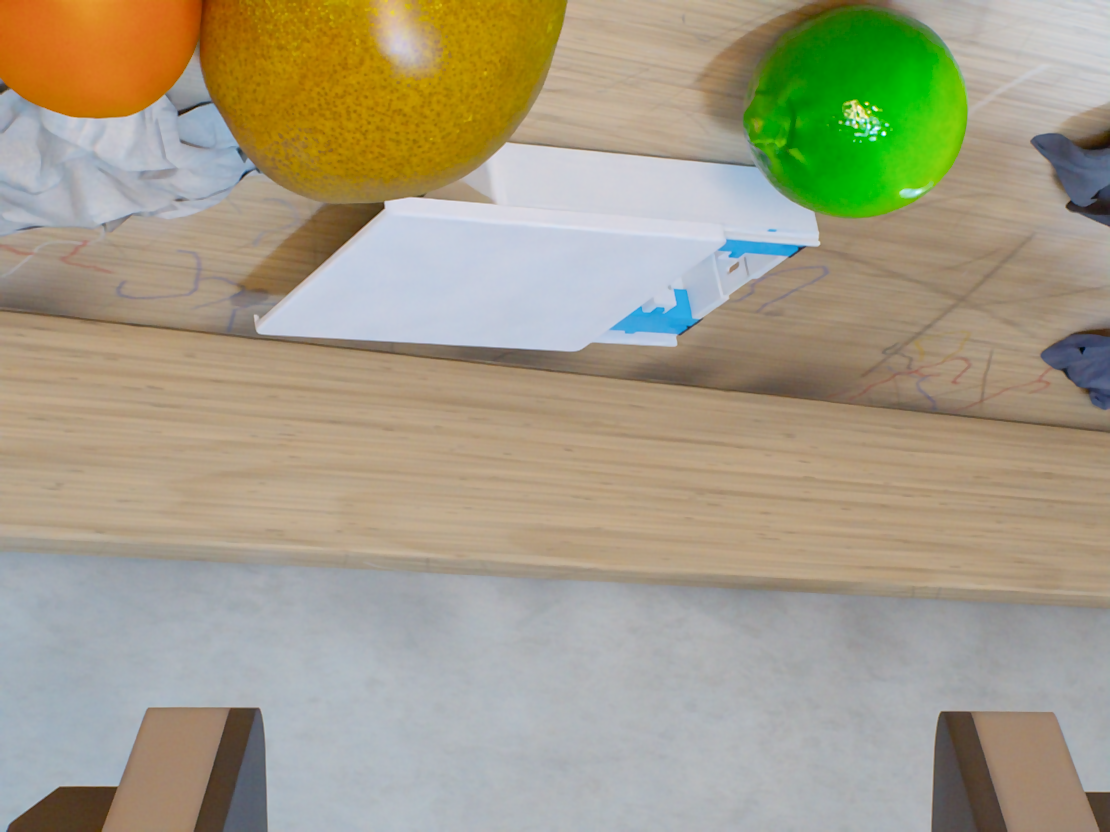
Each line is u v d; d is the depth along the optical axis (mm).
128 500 859
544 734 950
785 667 1030
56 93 630
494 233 804
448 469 942
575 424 985
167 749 172
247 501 886
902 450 1085
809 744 1024
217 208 819
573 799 947
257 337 914
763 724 1013
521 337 882
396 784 905
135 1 622
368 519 913
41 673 841
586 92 791
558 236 814
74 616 855
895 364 1047
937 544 1077
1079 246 968
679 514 999
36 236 815
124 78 628
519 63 628
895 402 1088
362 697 909
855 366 1041
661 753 978
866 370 1048
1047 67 830
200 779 168
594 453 985
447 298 842
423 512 928
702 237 835
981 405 1109
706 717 997
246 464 891
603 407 996
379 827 895
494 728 938
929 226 928
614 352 984
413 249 804
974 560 1087
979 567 1087
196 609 883
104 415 865
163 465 872
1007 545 1102
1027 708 1103
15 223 792
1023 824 163
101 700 850
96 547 855
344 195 646
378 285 824
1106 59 832
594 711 967
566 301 861
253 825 177
